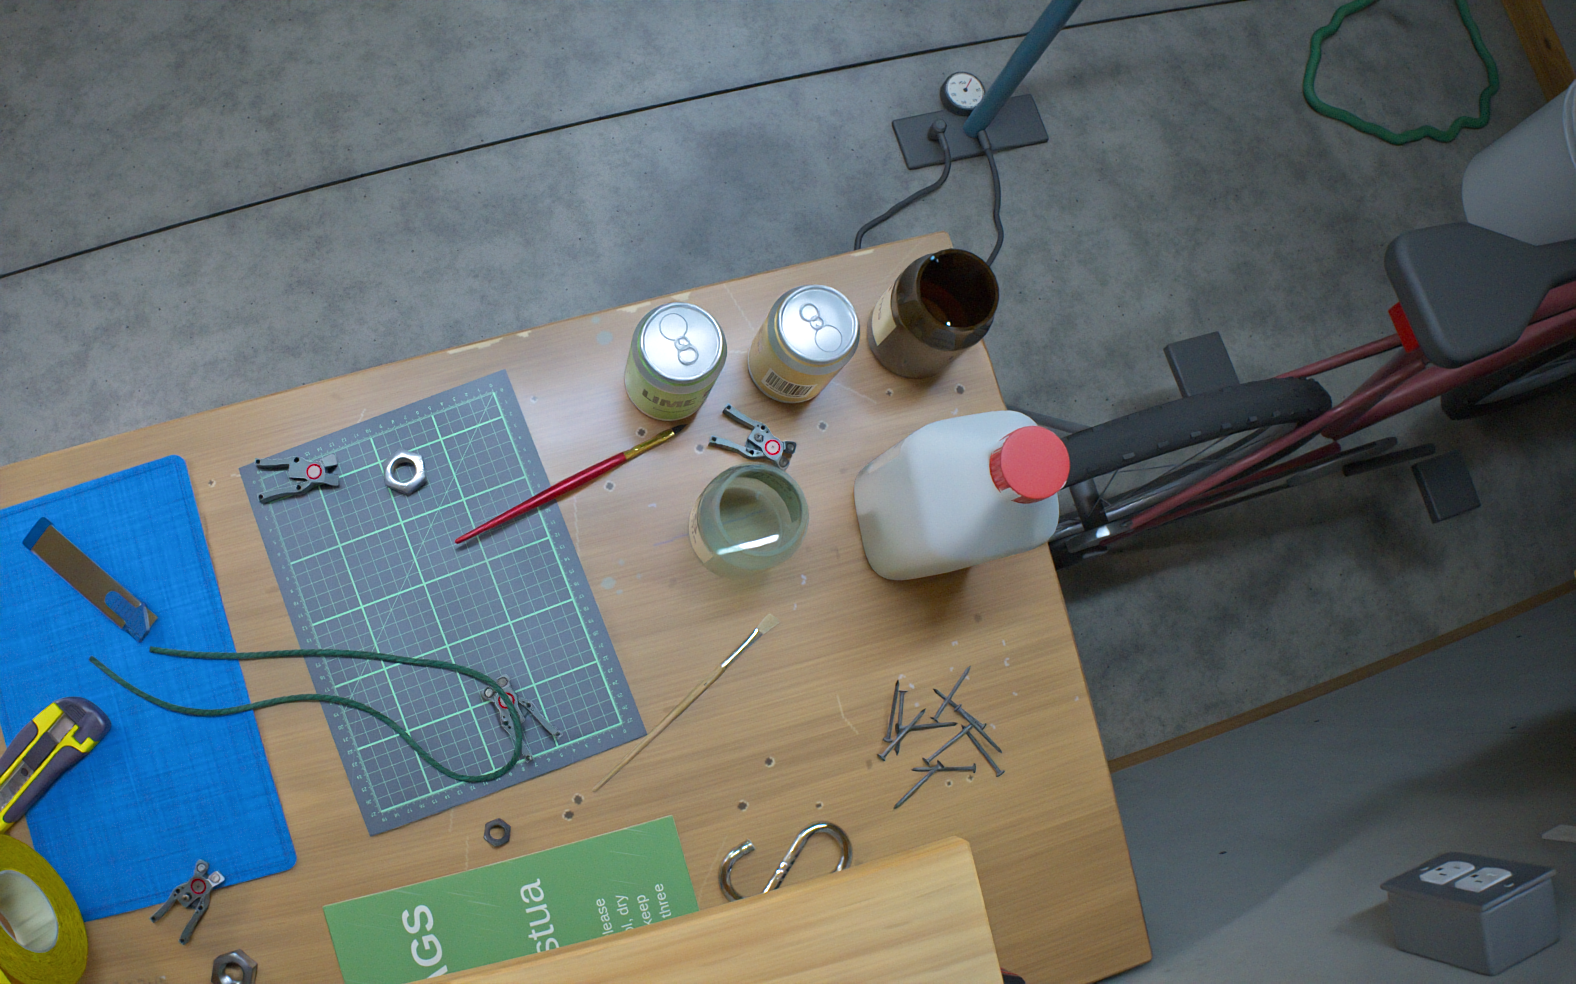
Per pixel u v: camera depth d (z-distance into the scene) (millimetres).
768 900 448
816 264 967
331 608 920
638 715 907
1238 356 1884
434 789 897
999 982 441
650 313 845
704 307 961
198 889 871
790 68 1963
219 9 1983
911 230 1916
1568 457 1857
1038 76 1964
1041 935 880
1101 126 1950
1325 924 835
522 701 896
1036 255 1910
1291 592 1819
